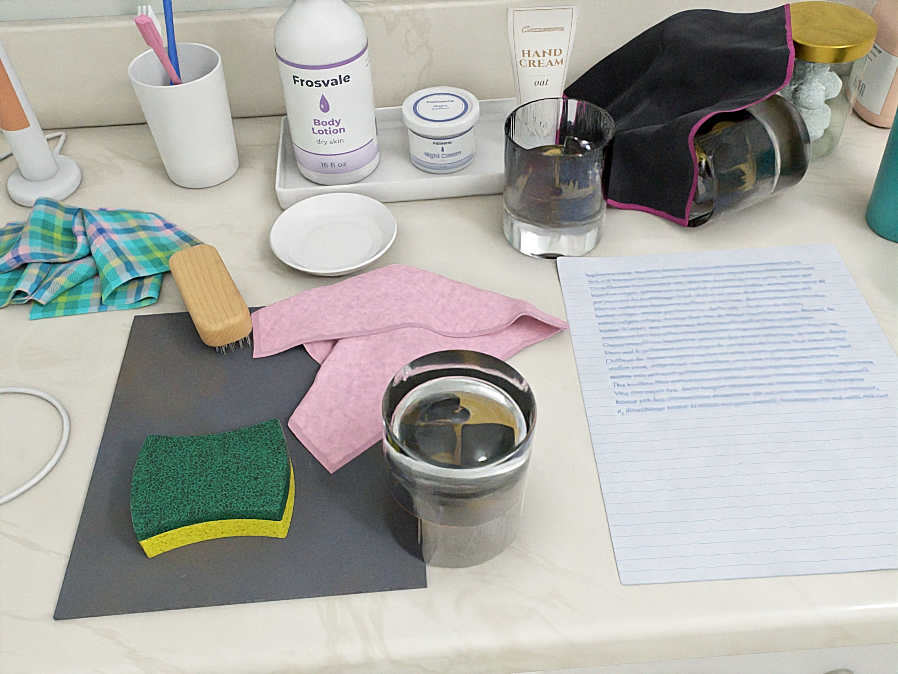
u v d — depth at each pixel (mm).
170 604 479
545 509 518
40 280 661
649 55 734
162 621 476
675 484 527
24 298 654
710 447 545
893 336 608
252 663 461
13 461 556
